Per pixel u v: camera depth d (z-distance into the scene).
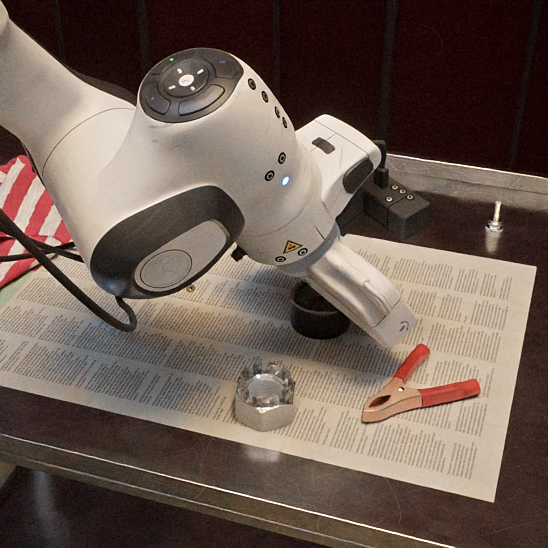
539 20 1.563
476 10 1.552
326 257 0.758
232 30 1.713
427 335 0.870
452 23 1.562
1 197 0.997
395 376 0.804
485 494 0.716
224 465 0.740
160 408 0.791
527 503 0.709
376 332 0.770
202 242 0.669
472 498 0.713
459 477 0.730
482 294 0.921
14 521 1.494
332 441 0.761
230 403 0.796
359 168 0.751
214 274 0.947
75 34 1.833
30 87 0.670
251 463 0.741
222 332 0.873
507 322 0.885
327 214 0.744
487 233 1.009
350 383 0.817
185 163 0.640
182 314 0.894
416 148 1.686
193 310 0.899
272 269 0.954
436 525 0.692
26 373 0.826
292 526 0.692
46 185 0.729
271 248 0.736
